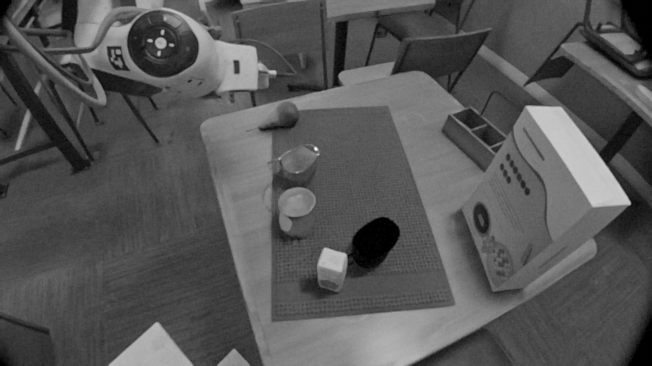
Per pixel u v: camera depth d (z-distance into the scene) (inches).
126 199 63.90
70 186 66.02
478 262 23.95
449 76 81.43
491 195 22.35
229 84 17.63
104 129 77.85
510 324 48.44
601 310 48.90
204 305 50.63
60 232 58.61
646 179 62.78
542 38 78.92
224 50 17.15
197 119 79.81
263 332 20.79
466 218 26.26
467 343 30.34
